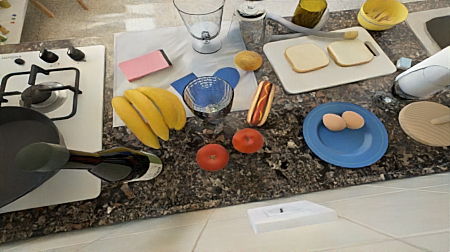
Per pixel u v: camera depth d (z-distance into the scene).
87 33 1.755
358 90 0.522
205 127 0.482
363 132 0.471
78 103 0.498
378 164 0.448
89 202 0.417
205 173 0.440
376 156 0.436
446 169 0.406
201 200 0.414
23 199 0.414
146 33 0.595
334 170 0.443
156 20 1.817
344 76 0.524
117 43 0.580
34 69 0.490
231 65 0.550
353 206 0.238
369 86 0.526
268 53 0.553
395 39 0.588
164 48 0.573
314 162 0.450
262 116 0.467
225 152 0.412
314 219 0.193
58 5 1.883
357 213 0.208
